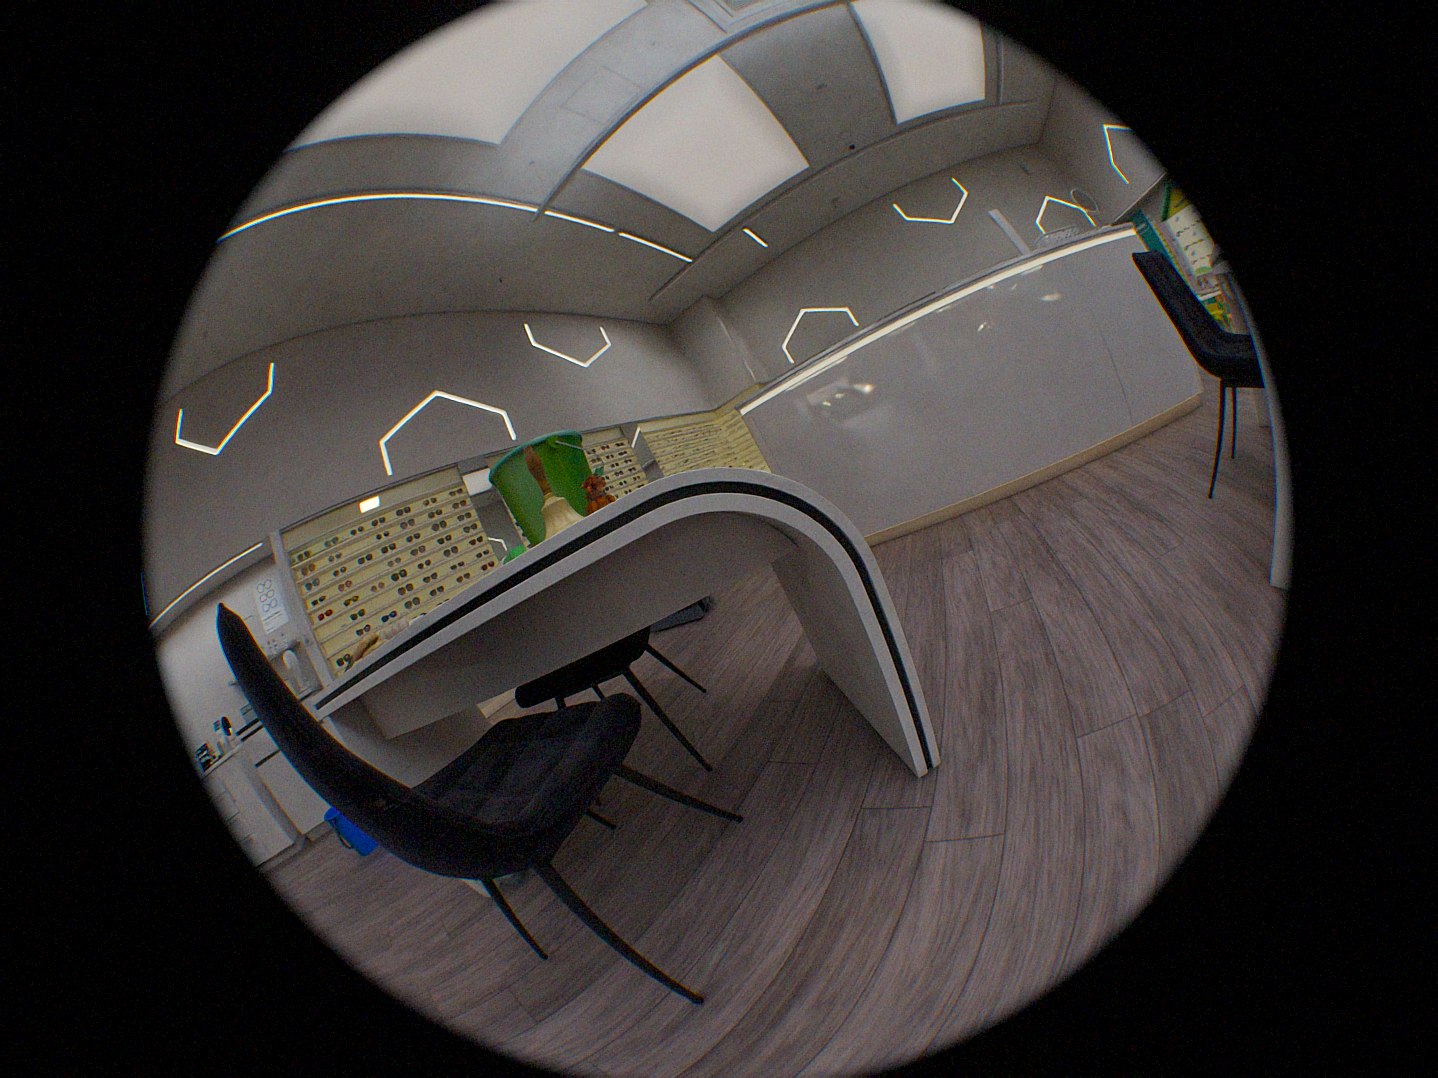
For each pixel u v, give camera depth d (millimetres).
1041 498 1224
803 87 1382
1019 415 1274
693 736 1087
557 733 522
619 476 4112
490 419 2961
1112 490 838
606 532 457
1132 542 577
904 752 561
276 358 1073
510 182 1649
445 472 2522
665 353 5672
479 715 995
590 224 2691
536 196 1979
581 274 3512
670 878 521
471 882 459
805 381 1799
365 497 1888
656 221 3144
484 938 293
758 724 1003
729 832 620
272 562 1208
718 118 1725
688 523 600
